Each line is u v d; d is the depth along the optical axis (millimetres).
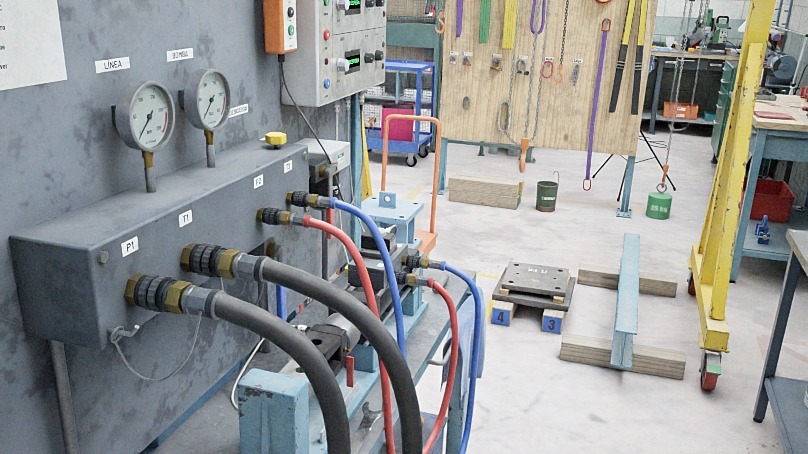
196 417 1280
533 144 4969
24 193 879
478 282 3735
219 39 1243
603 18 4565
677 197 5336
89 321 863
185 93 1106
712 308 2798
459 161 6197
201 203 1038
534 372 2892
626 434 2512
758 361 3029
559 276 3417
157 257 954
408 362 1484
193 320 1283
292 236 1633
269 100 1444
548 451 2409
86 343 876
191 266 1000
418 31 6130
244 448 1114
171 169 1160
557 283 3337
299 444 1092
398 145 5905
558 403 2685
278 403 1062
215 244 1090
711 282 3114
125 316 906
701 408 2680
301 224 1181
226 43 1266
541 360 2986
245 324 856
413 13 6197
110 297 874
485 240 4339
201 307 867
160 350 1198
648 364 2883
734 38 7635
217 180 1113
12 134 851
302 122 1604
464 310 1761
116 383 1098
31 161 883
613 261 4071
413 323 1624
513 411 2627
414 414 973
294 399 1052
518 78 4859
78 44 932
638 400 2719
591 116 4747
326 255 1753
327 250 1751
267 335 851
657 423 2580
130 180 1067
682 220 4817
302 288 958
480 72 4931
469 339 1722
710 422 2596
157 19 1077
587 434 2506
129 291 896
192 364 1299
